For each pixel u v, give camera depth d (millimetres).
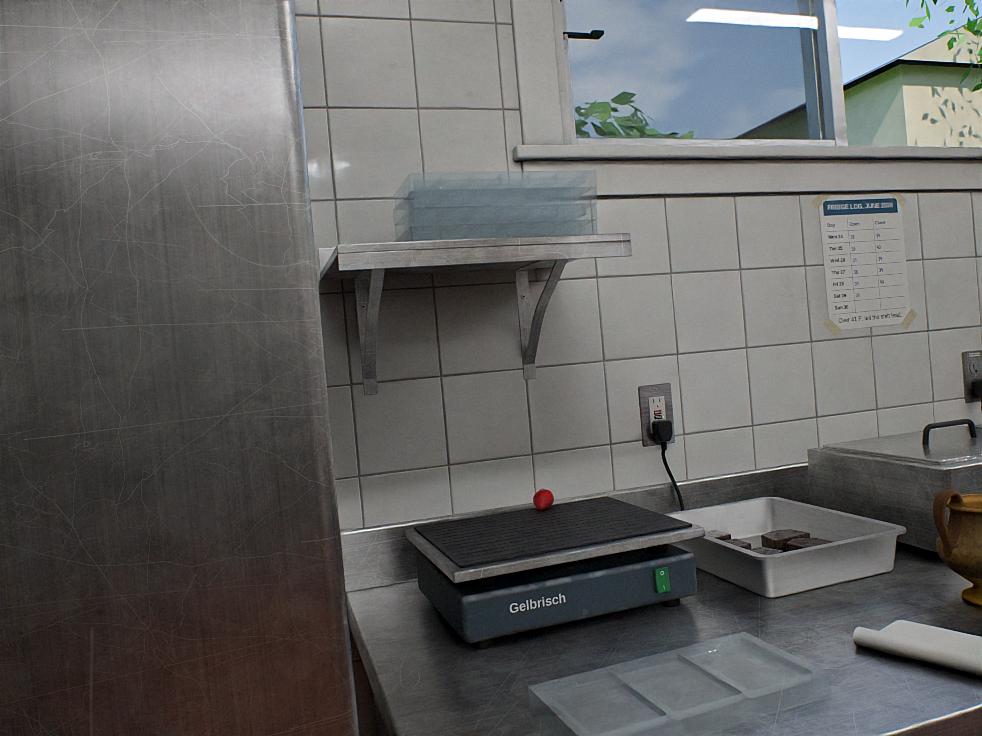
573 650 944
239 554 432
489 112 1362
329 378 1278
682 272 1476
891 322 1618
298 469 442
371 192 1300
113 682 413
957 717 709
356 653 1288
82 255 410
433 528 1168
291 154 443
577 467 1408
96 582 411
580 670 883
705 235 1489
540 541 1035
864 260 1599
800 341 1552
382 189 1306
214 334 429
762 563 1056
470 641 954
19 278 401
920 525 1179
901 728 693
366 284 1296
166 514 421
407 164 1319
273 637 437
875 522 1167
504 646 976
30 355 402
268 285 438
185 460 424
